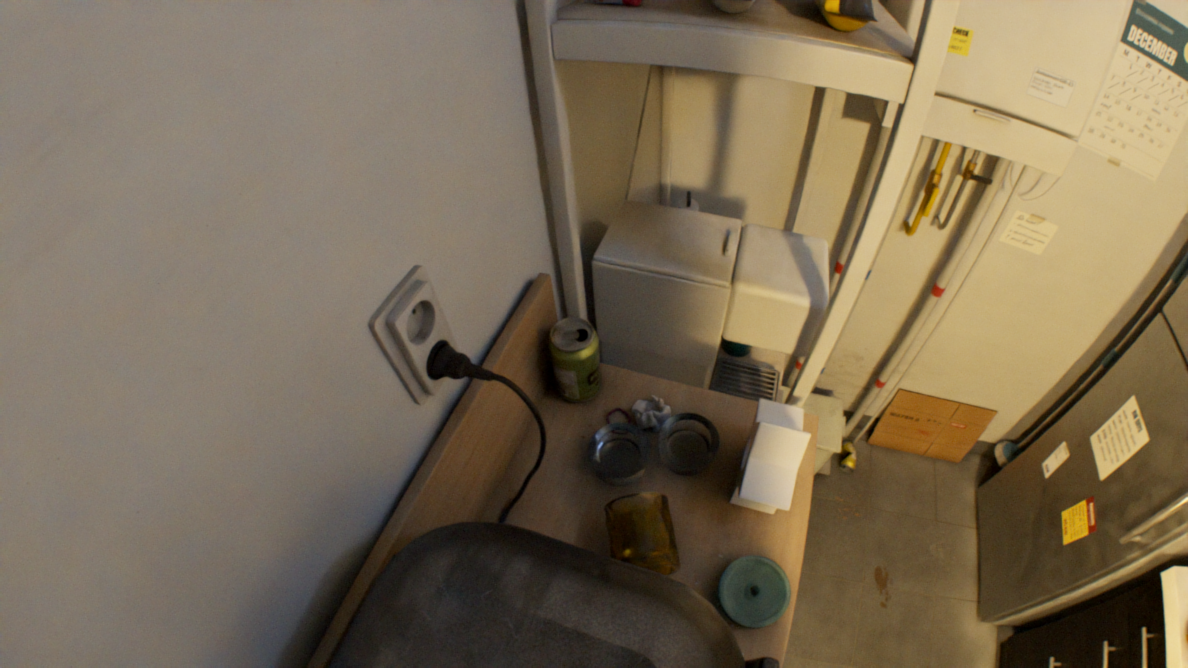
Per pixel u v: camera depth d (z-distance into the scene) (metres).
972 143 0.707
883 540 1.445
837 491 1.605
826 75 0.368
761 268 0.665
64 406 0.140
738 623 0.430
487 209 0.480
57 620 0.121
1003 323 1.161
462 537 0.269
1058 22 0.479
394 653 0.211
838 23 0.379
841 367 1.570
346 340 0.327
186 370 0.206
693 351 0.780
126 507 0.172
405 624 0.223
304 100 0.242
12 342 0.113
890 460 1.656
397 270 0.367
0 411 0.107
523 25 0.449
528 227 0.581
